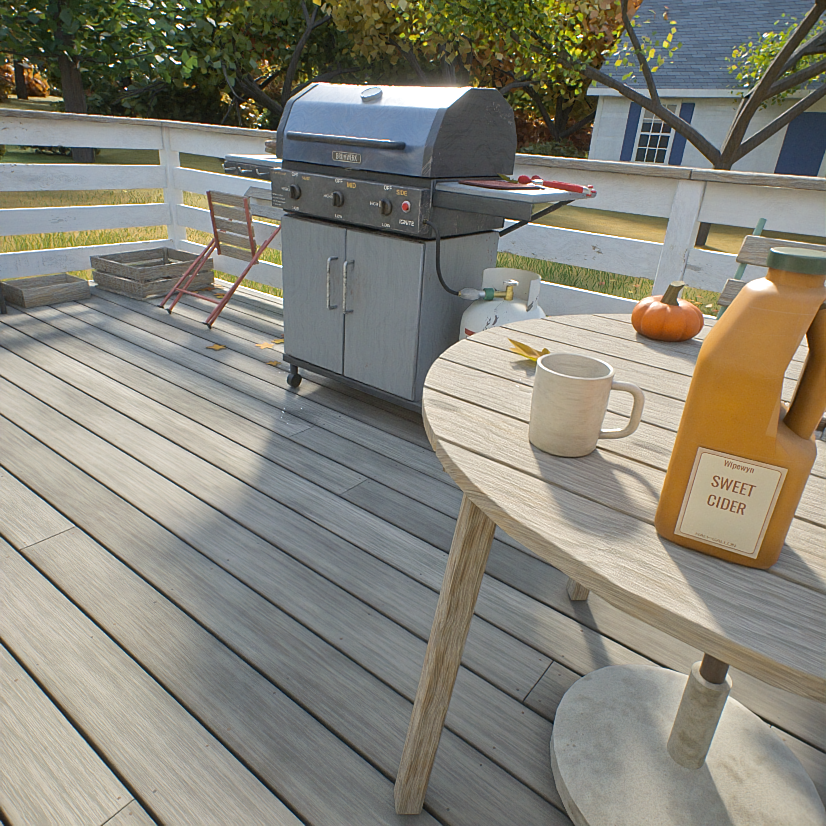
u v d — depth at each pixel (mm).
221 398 2493
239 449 2120
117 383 2559
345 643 1361
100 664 1273
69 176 3684
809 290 456
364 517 1801
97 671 1257
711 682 995
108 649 1308
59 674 1246
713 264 2290
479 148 2040
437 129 1851
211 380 2653
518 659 1354
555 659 1363
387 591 1522
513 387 858
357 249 2146
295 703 1216
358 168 2042
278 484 1934
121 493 1834
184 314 3493
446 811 1045
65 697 1199
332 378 2431
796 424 497
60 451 2032
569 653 1379
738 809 1012
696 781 1046
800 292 454
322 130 2109
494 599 1521
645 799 1016
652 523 575
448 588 853
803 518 600
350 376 2353
